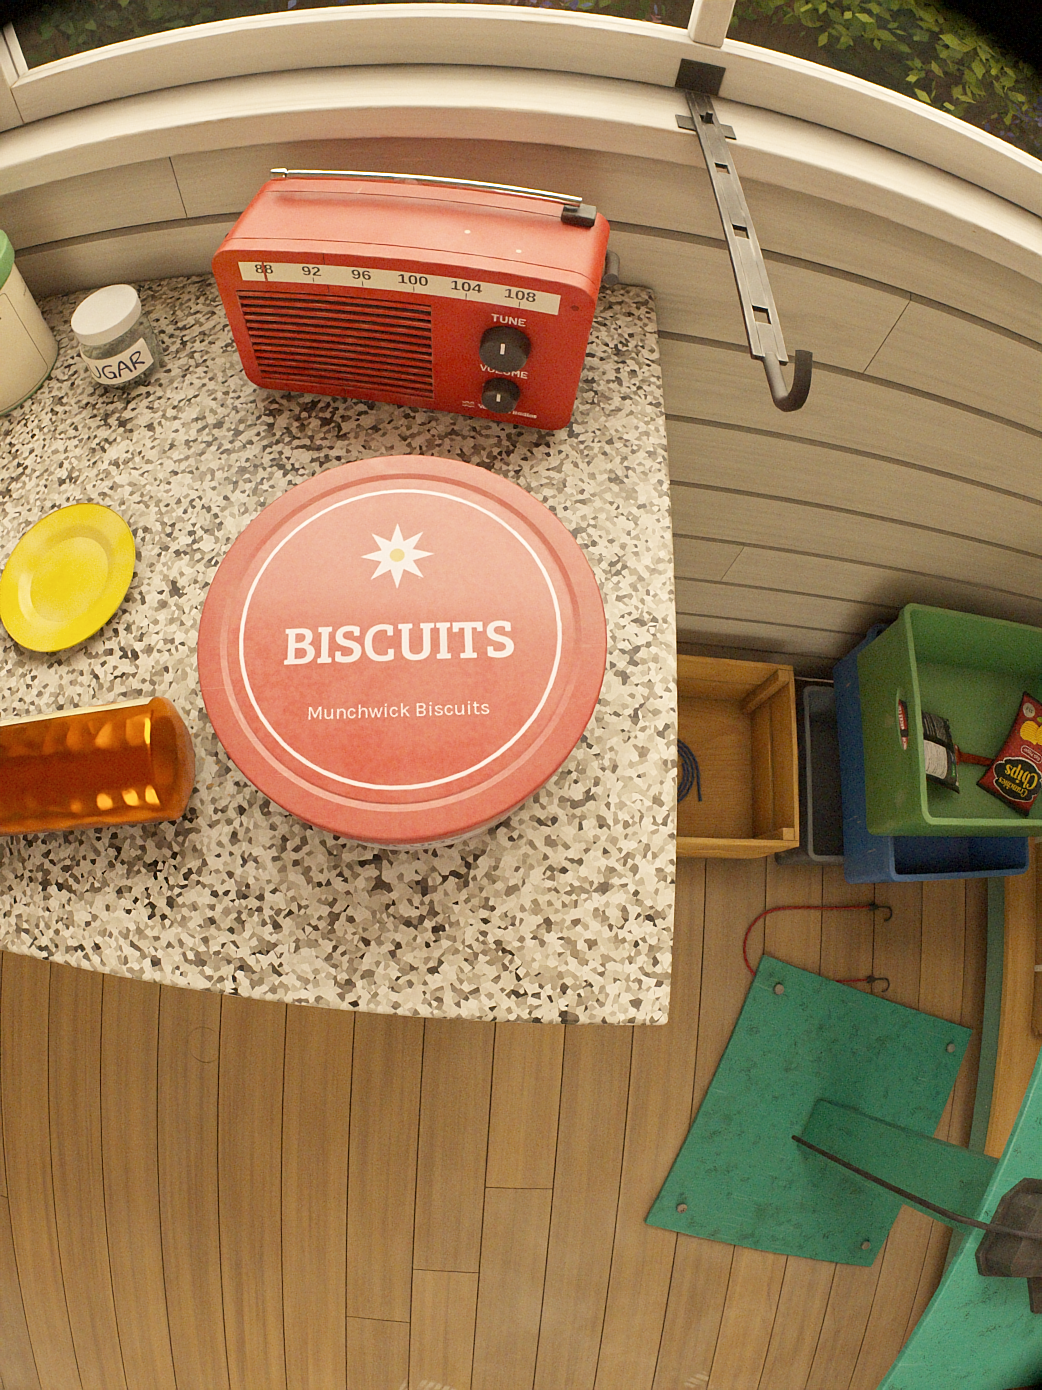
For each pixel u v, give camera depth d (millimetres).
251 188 454
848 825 1164
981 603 1027
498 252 367
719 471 809
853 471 768
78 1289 1037
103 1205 1101
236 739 346
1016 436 638
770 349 307
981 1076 1150
